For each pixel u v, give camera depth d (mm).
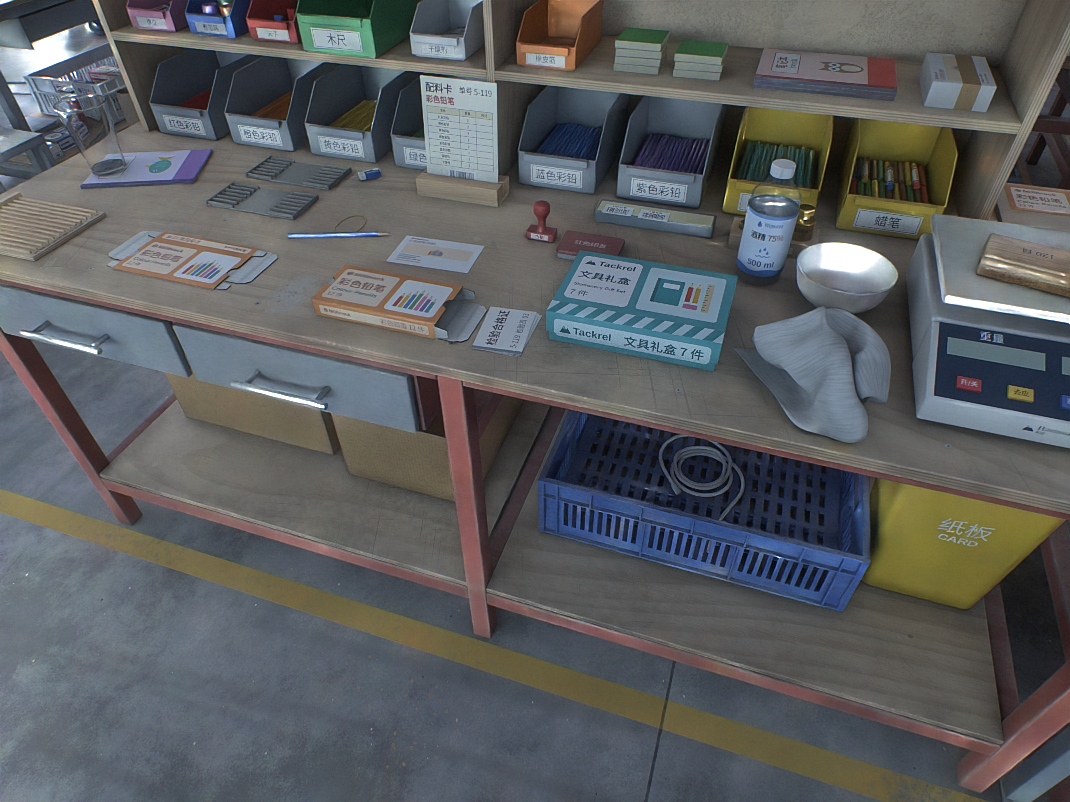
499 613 1531
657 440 1621
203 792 1275
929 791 1260
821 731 1339
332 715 1374
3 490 1807
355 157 1396
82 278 1102
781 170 952
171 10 1354
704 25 1265
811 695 1224
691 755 1310
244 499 1528
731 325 989
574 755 1313
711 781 1277
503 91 1248
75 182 1351
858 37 1201
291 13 1358
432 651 1468
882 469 805
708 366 914
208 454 1627
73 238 1194
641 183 1236
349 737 1343
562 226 1201
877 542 1265
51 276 1107
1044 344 820
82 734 1354
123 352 1209
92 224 1227
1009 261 839
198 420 1711
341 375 1055
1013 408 790
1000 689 1211
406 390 1029
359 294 1009
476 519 1202
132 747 1335
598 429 1654
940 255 903
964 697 1190
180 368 1184
